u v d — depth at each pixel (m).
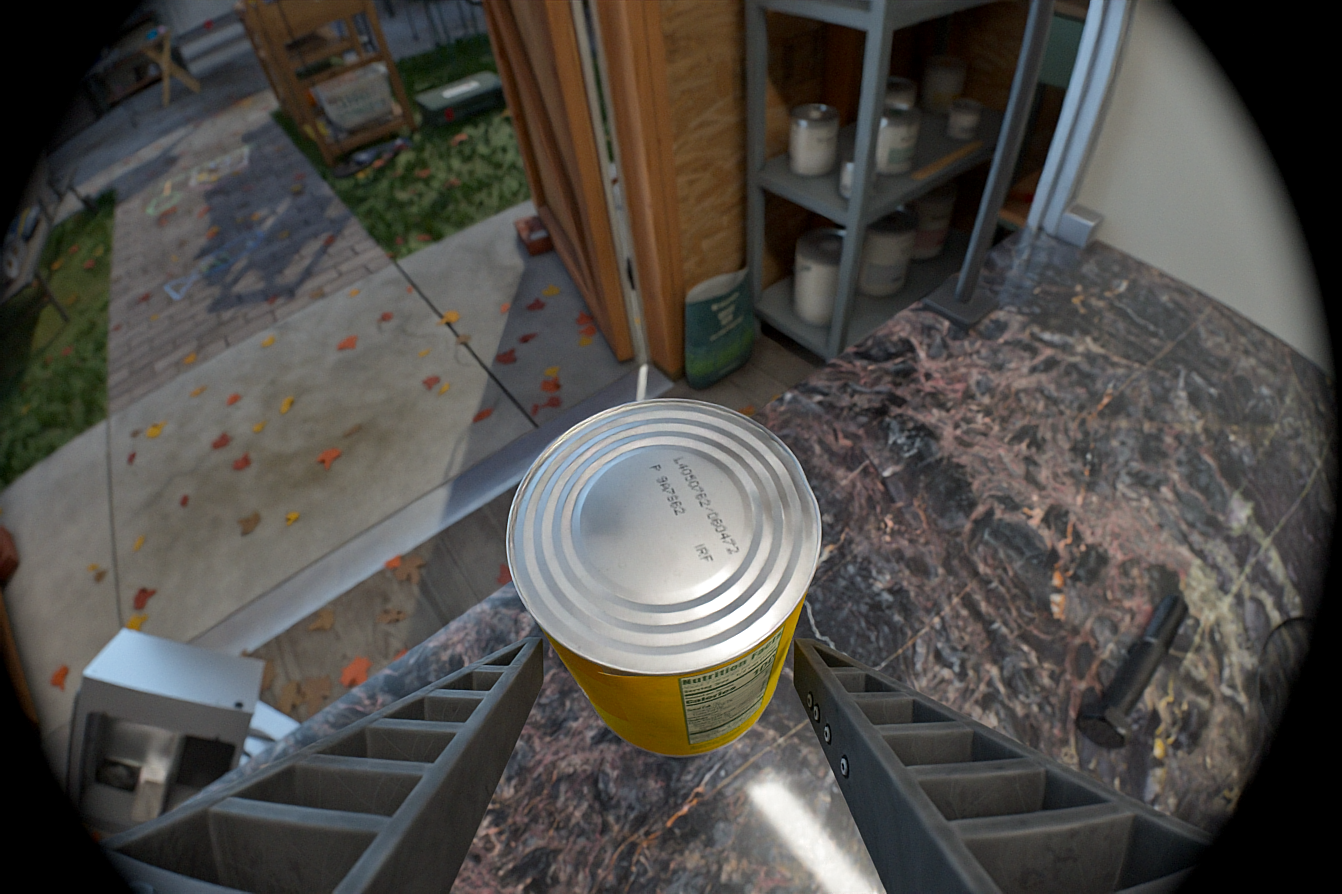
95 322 2.364
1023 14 1.363
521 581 0.136
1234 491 0.454
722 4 1.163
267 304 2.215
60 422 1.903
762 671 0.147
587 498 0.148
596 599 0.132
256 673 1.052
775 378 1.646
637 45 1.024
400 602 1.328
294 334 2.055
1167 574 0.419
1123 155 0.613
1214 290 0.604
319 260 2.379
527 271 2.123
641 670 0.122
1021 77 0.442
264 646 1.287
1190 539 0.434
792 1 1.007
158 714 0.819
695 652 0.123
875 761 0.088
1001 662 0.398
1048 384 0.554
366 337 1.985
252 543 1.479
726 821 0.358
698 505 0.144
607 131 2.812
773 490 0.145
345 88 2.884
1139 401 0.528
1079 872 0.066
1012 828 0.067
